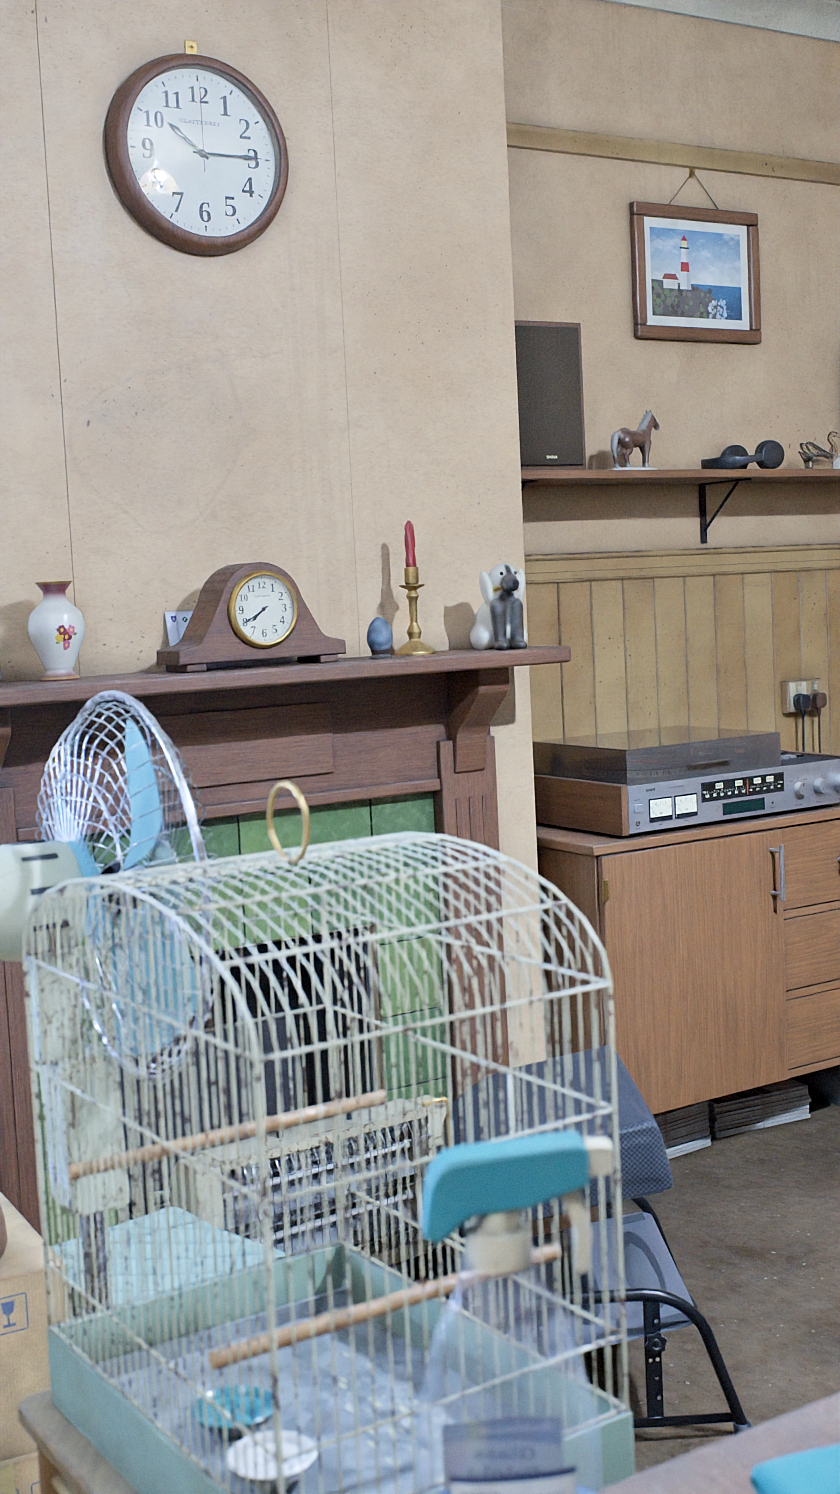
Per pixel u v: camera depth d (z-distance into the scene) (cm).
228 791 316.2
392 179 331.8
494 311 346.0
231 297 314.9
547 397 373.4
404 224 333.8
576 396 377.3
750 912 370.9
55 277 296.9
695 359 420.1
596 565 404.6
